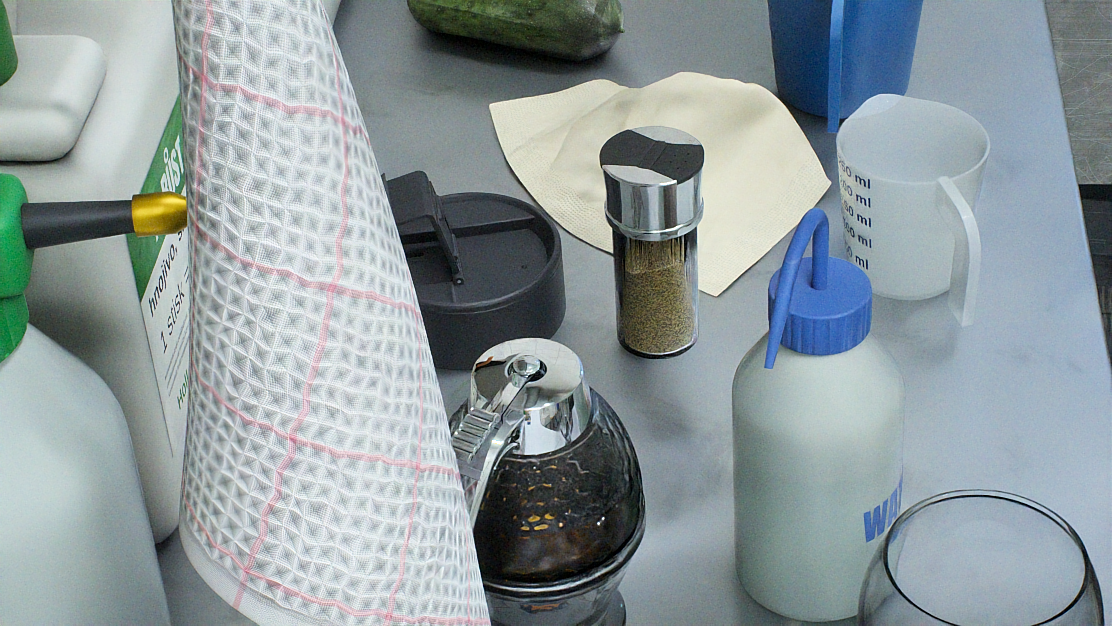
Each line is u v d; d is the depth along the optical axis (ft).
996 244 3.895
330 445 2.323
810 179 4.022
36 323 3.082
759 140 4.063
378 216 2.313
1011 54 4.383
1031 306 3.753
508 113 4.303
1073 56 5.480
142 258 3.135
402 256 2.392
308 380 2.293
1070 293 3.775
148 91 3.178
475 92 4.376
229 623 3.264
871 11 4.048
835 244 3.920
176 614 3.284
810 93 4.203
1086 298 3.762
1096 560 3.273
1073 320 3.717
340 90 2.238
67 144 2.929
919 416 3.546
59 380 2.785
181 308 3.347
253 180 2.206
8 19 2.968
